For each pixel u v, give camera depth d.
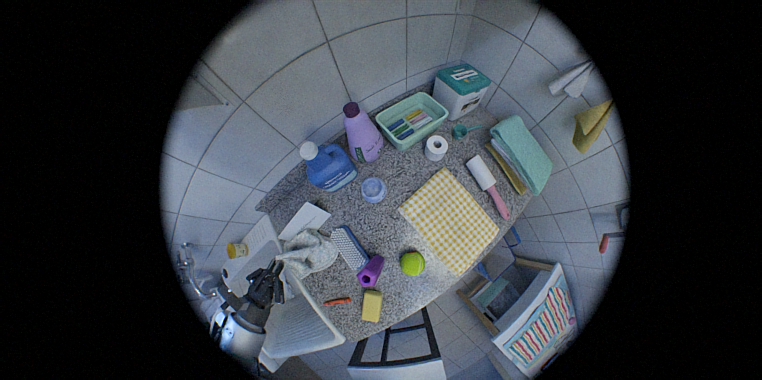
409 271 0.319
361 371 0.290
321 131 0.373
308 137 0.357
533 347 0.296
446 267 0.371
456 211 0.406
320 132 0.374
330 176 0.349
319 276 0.378
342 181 0.408
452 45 0.340
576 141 0.195
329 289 0.367
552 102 0.241
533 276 0.759
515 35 0.191
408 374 0.282
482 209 0.403
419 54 0.327
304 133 0.336
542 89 0.246
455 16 0.228
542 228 0.537
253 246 0.405
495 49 0.283
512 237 0.848
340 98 0.324
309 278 0.376
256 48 0.102
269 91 0.184
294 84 0.213
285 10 0.080
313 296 0.360
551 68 0.176
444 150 0.404
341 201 0.434
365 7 0.145
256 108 0.188
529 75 0.254
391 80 0.370
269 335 0.363
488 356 0.751
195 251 0.201
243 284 0.458
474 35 0.295
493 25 0.216
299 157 0.389
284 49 0.140
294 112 0.266
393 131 0.481
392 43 0.256
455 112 0.437
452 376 0.743
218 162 0.183
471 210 0.404
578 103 0.161
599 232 0.201
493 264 0.927
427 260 0.380
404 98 0.448
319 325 0.392
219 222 0.270
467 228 0.391
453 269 0.364
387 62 0.304
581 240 0.299
